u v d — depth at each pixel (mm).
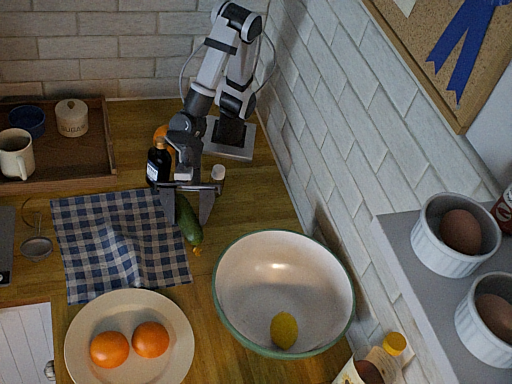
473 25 723
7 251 1144
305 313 1178
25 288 1115
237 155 1459
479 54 723
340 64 1109
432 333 542
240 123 1432
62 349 1048
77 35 1357
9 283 1098
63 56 1386
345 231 1153
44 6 1269
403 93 908
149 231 1263
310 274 1192
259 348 980
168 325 1108
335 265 1147
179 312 1122
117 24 1360
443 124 823
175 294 1173
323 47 1169
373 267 1061
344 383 985
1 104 1393
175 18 1394
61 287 1133
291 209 1392
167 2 1352
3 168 1251
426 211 613
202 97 1168
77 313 1102
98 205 1286
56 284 1135
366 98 1022
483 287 562
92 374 1011
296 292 1201
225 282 1128
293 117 1362
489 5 690
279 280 1208
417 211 646
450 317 556
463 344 537
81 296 1122
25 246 1179
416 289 571
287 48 1368
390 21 913
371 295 1072
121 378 1024
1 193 1245
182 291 1181
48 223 1229
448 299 570
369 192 1044
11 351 1291
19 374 1391
